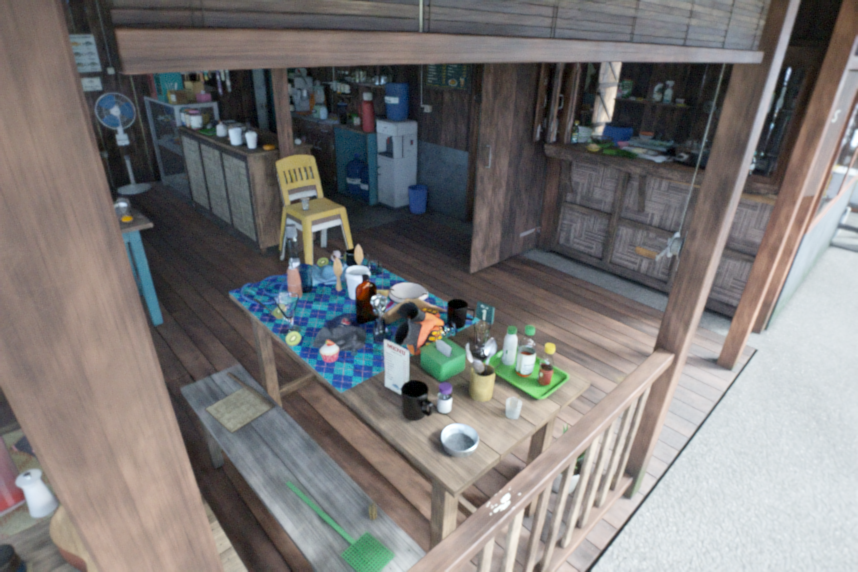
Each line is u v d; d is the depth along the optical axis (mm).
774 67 1288
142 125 6035
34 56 266
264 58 378
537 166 4166
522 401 1578
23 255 296
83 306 332
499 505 1152
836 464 2278
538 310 3567
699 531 1957
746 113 1346
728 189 1443
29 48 263
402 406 1479
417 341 1703
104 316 344
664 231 3701
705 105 5380
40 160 285
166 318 3338
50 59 271
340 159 5899
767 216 3181
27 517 1471
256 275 3964
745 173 1457
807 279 4158
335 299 2150
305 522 1488
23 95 269
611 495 1954
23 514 1480
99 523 397
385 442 2375
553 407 1555
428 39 482
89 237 319
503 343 1875
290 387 2503
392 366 1544
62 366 335
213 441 2129
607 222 4084
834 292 3944
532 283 3957
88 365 348
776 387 2809
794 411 2622
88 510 386
